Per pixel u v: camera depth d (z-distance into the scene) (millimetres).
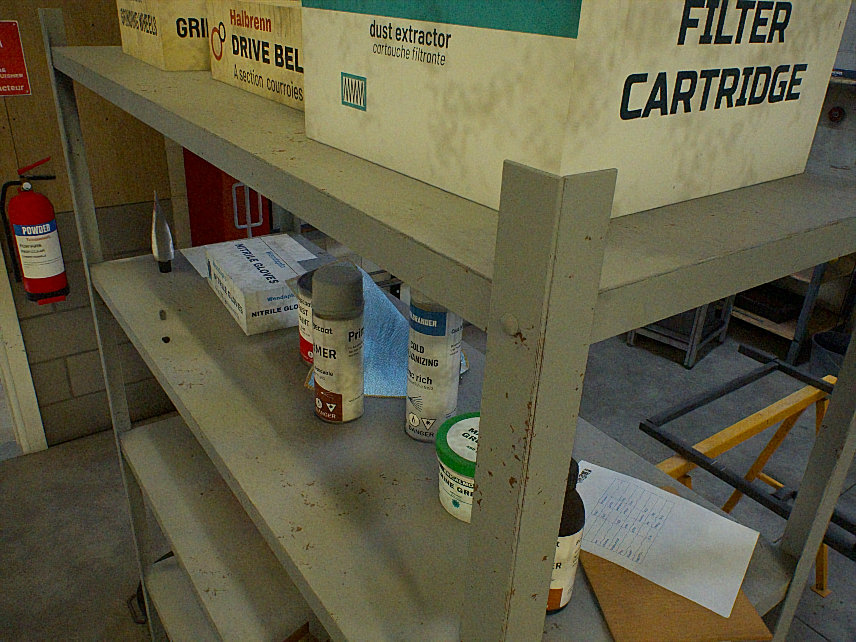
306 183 486
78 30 2450
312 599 675
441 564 703
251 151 561
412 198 460
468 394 996
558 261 303
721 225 436
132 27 1076
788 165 554
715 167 489
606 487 811
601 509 778
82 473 2811
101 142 2628
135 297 1240
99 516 2596
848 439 633
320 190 470
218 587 1167
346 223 450
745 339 4169
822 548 2360
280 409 941
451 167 468
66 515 2593
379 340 1049
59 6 2391
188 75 945
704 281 388
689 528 760
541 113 393
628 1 374
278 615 1121
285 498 782
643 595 670
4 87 2385
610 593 674
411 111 488
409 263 399
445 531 746
